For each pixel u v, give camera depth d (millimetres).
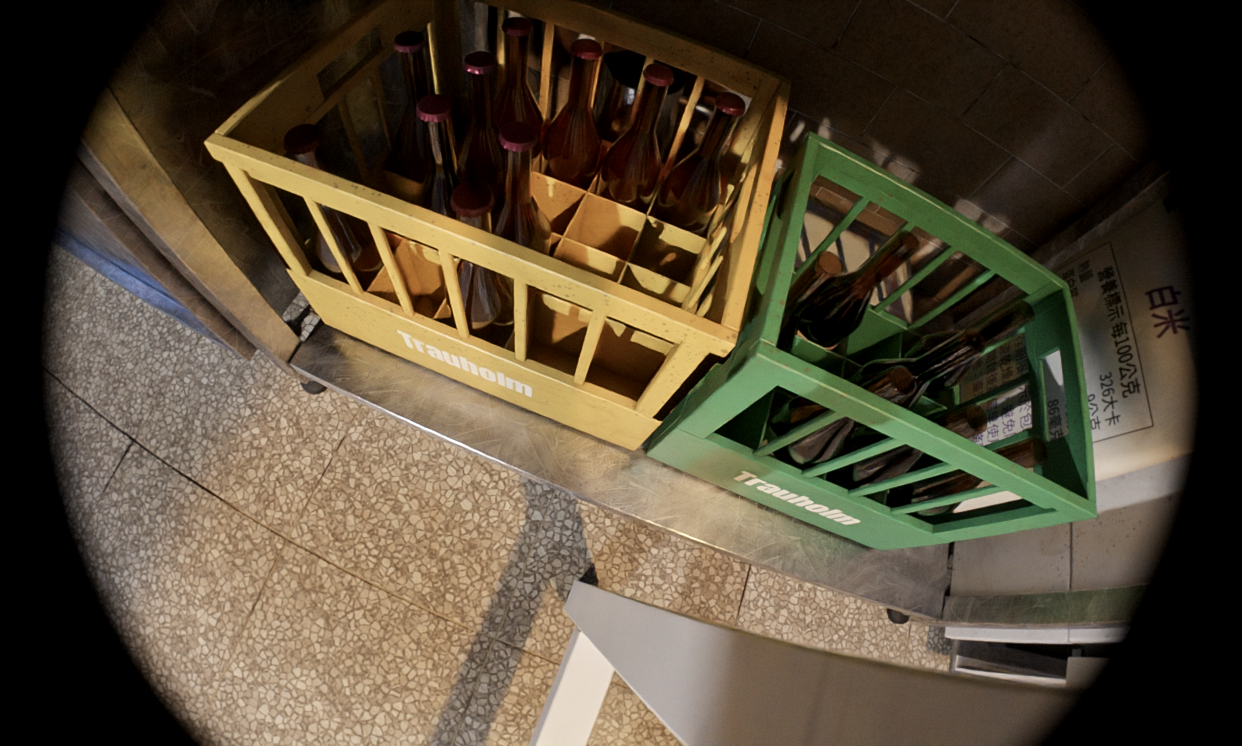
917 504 423
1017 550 543
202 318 437
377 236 338
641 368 574
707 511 559
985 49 464
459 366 509
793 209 366
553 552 614
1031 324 451
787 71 595
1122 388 352
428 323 450
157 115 296
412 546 580
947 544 598
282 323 498
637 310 300
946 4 443
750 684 114
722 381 358
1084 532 453
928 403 550
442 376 567
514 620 567
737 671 124
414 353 526
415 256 520
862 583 553
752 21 554
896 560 575
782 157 714
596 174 592
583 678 372
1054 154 524
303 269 434
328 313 515
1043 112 488
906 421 301
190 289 407
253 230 468
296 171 292
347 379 540
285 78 329
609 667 379
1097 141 478
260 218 366
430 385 559
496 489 634
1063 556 468
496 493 632
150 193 275
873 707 72
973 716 53
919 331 576
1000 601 474
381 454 622
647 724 538
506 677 534
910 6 463
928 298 799
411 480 616
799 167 401
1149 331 343
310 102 370
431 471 627
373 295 451
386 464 618
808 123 649
